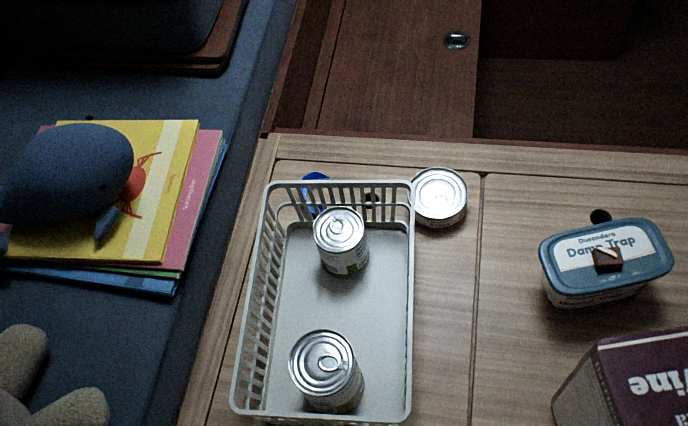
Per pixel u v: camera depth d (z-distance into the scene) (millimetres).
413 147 923
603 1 1503
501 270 800
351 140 945
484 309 776
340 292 810
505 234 827
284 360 772
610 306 757
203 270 797
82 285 750
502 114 1624
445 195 829
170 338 717
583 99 1615
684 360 492
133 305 729
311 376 649
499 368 735
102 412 625
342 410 706
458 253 821
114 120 841
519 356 739
